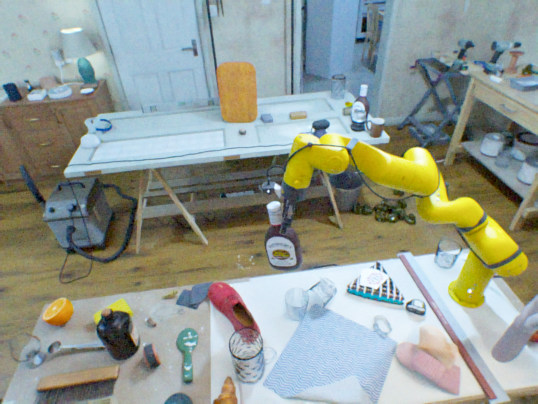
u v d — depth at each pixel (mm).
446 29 3419
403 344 1127
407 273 1389
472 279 1193
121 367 1149
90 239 2525
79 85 3209
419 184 915
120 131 2417
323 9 4800
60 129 3116
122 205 3069
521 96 2337
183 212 2399
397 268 1411
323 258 2460
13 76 3203
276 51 3352
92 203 2477
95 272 2471
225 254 2541
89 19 2999
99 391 1092
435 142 3560
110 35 3096
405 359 1088
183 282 2358
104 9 2970
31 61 3145
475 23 3417
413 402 1019
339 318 1246
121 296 1375
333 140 918
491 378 1059
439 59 3275
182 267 2464
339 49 5158
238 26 3177
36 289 2378
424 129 3541
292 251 1074
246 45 3285
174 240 2685
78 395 1081
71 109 3025
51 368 1159
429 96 3843
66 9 2934
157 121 2514
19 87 3256
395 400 1026
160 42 3181
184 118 2530
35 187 2373
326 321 1239
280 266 1113
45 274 2481
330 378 1084
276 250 1082
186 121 2488
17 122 3031
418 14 3302
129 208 3030
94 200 2509
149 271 2451
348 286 1308
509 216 2699
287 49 3353
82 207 2393
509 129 3117
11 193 3310
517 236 2529
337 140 922
